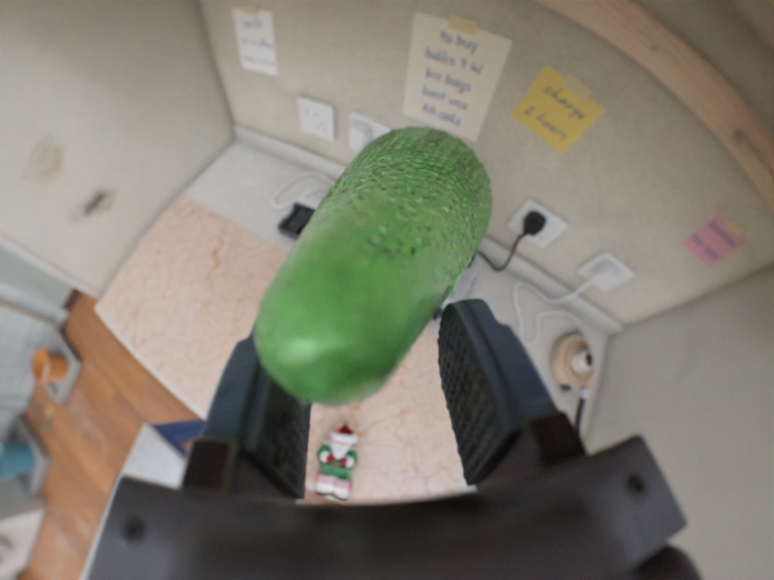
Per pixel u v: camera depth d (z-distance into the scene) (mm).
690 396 278
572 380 482
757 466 126
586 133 270
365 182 90
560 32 185
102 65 205
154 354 414
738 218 196
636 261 377
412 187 88
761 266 203
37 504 599
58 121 192
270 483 52
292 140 554
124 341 410
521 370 57
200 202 535
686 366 310
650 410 348
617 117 228
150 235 490
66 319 1080
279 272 53
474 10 207
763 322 186
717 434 202
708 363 267
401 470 418
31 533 510
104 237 385
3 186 151
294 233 508
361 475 407
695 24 93
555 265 506
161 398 1088
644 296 422
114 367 1076
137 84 285
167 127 404
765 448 126
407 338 54
